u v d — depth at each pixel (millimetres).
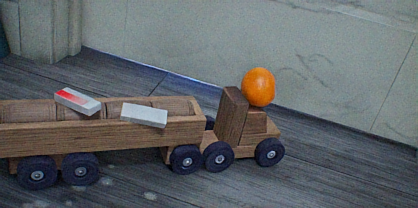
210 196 620
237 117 645
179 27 843
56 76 820
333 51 784
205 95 871
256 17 792
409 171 780
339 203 664
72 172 568
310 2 755
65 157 570
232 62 849
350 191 695
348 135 847
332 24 761
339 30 762
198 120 611
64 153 571
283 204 637
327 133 838
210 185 641
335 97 826
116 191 592
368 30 749
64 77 823
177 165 630
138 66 922
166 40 864
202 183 641
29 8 799
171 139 613
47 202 551
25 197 551
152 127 588
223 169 671
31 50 845
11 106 531
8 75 789
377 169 765
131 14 857
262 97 635
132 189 601
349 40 766
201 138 633
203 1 804
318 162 747
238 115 643
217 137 692
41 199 553
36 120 535
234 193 636
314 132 831
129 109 570
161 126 579
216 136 696
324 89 824
